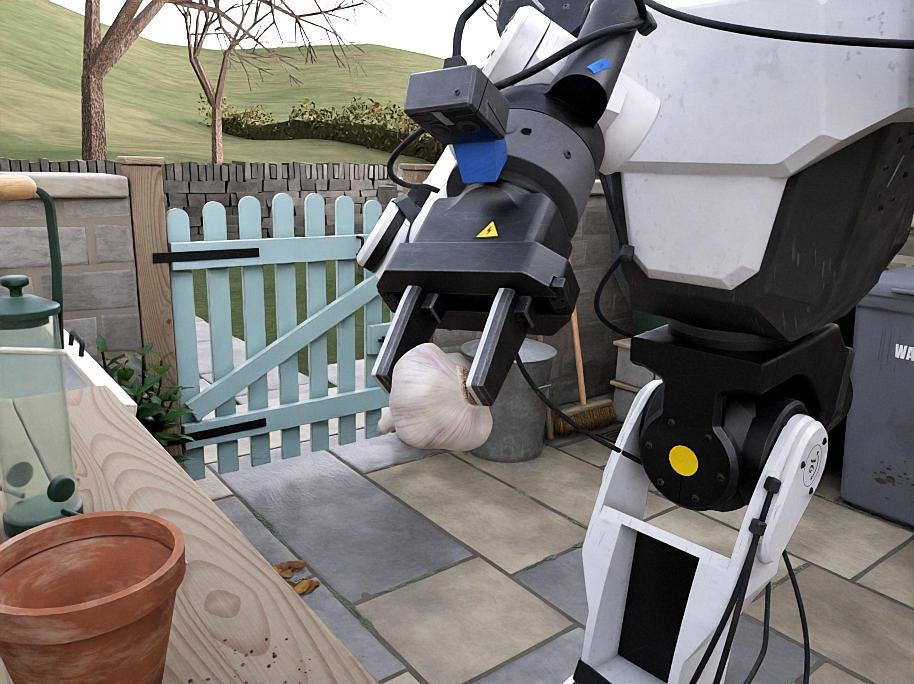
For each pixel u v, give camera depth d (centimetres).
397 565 220.9
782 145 51.1
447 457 302.3
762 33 47.1
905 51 48.0
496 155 40.2
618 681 70.1
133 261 228.4
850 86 48.4
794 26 48.9
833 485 286.2
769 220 54.6
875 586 216.6
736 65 52.3
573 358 369.2
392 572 217.0
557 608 201.9
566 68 43.4
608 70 43.1
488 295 41.0
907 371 241.2
